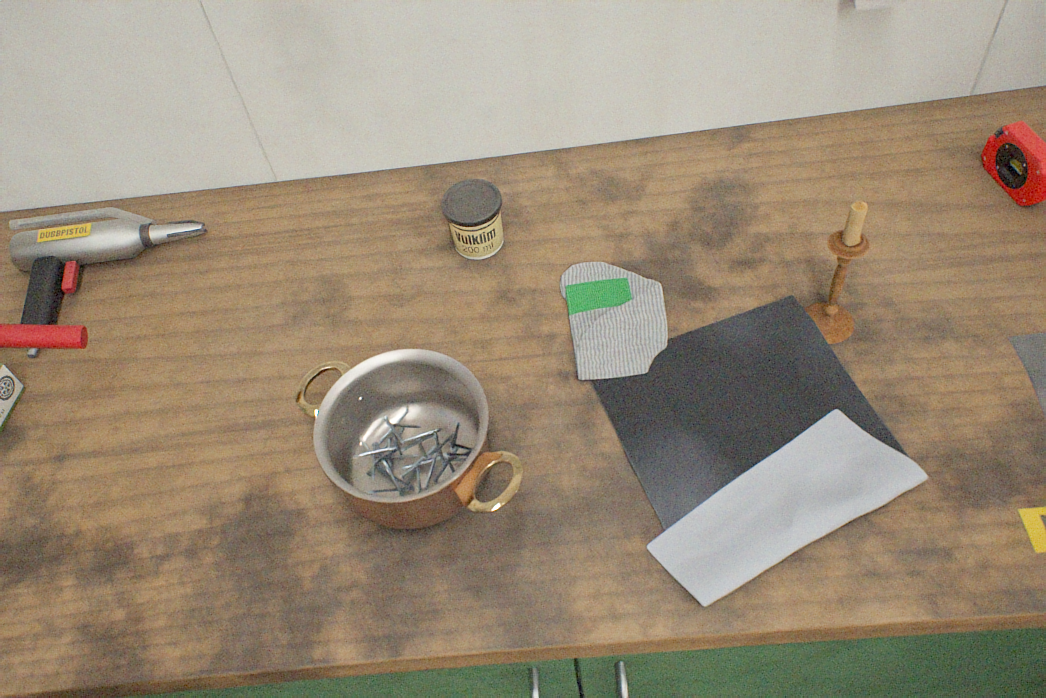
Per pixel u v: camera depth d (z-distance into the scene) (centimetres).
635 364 108.3
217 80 121.4
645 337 110.4
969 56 123.4
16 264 127.1
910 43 121.3
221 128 127.6
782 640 92.3
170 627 97.7
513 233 123.8
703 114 128.9
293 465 107.1
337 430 102.1
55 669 96.7
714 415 104.1
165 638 97.1
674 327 111.8
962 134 124.0
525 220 124.8
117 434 112.6
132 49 117.4
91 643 97.8
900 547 93.4
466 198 118.1
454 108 126.2
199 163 132.4
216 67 119.8
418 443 104.9
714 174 125.4
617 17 116.2
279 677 95.4
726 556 93.7
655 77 123.6
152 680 94.8
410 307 118.6
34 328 103.4
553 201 126.2
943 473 97.3
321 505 103.7
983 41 121.6
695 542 95.7
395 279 121.6
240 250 127.9
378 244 125.6
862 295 111.2
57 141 128.5
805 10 116.7
